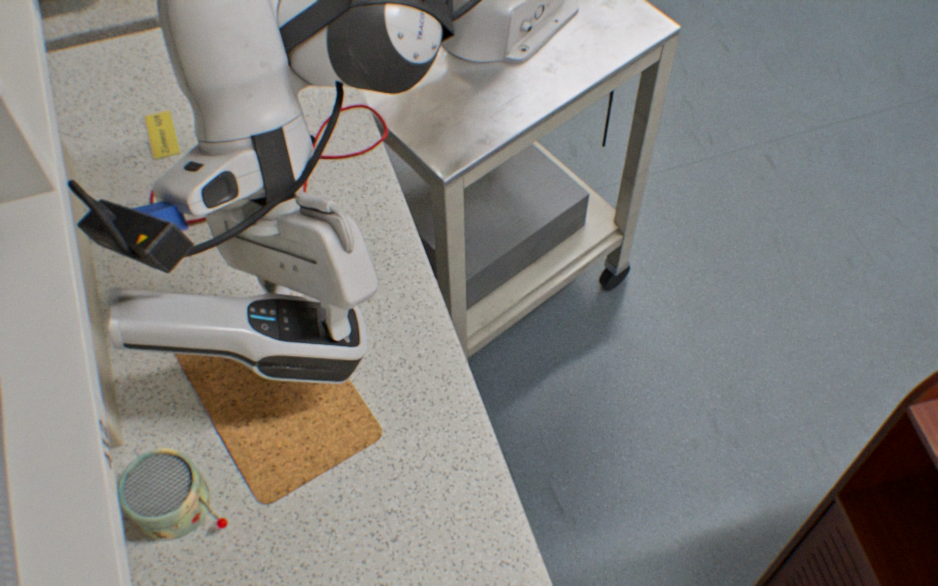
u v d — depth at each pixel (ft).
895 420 3.868
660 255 7.155
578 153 7.646
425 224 5.981
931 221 7.338
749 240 7.232
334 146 3.822
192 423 3.210
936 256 7.174
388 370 3.317
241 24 2.474
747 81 8.058
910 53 8.240
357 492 3.092
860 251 7.190
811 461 6.336
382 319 3.420
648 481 6.254
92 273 3.460
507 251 5.886
